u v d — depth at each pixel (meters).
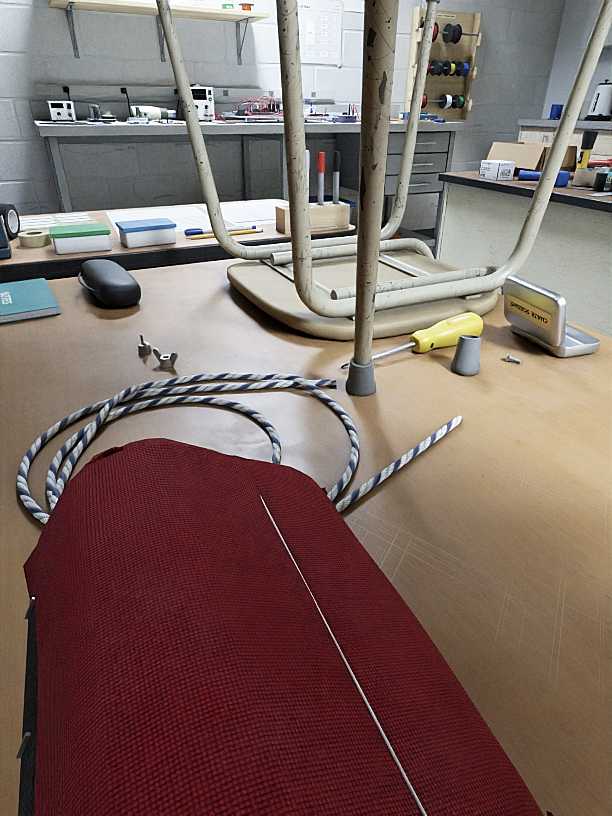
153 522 0.166
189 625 0.134
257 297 0.670
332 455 0.417
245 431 0.446
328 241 0.885
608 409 0.485
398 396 0.503
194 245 0.947
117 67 2.830
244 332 0.640
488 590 0.302
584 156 1.884
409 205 4.079
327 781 0.111
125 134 2.357
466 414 0.474
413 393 0.508
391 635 0.170
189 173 3.248
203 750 0.109
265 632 0.142
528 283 0.579
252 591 0.154
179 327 0.652
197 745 0.109
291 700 0.126
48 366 0.552
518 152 1.978
